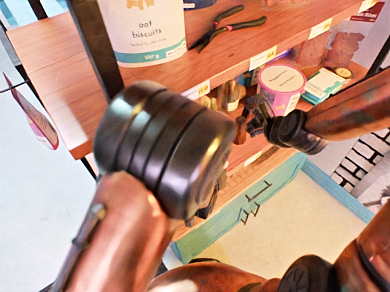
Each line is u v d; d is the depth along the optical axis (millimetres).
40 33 561
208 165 168
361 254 255
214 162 180
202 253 1498
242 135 809
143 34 413
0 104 2384
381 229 249
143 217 179
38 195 1777
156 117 176
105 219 183
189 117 178
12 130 2171
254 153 817
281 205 1660
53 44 529
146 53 443
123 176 180
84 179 1842
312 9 576
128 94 186
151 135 172
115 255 181
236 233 1562
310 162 1717
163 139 170
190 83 432
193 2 578
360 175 1434
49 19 600
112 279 183
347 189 1572
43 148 2035
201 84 431
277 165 1169
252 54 477
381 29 993
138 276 192
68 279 190
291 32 519
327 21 548
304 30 523
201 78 439
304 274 307
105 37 258
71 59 492
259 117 594
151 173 173
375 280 240
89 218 179
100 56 268
